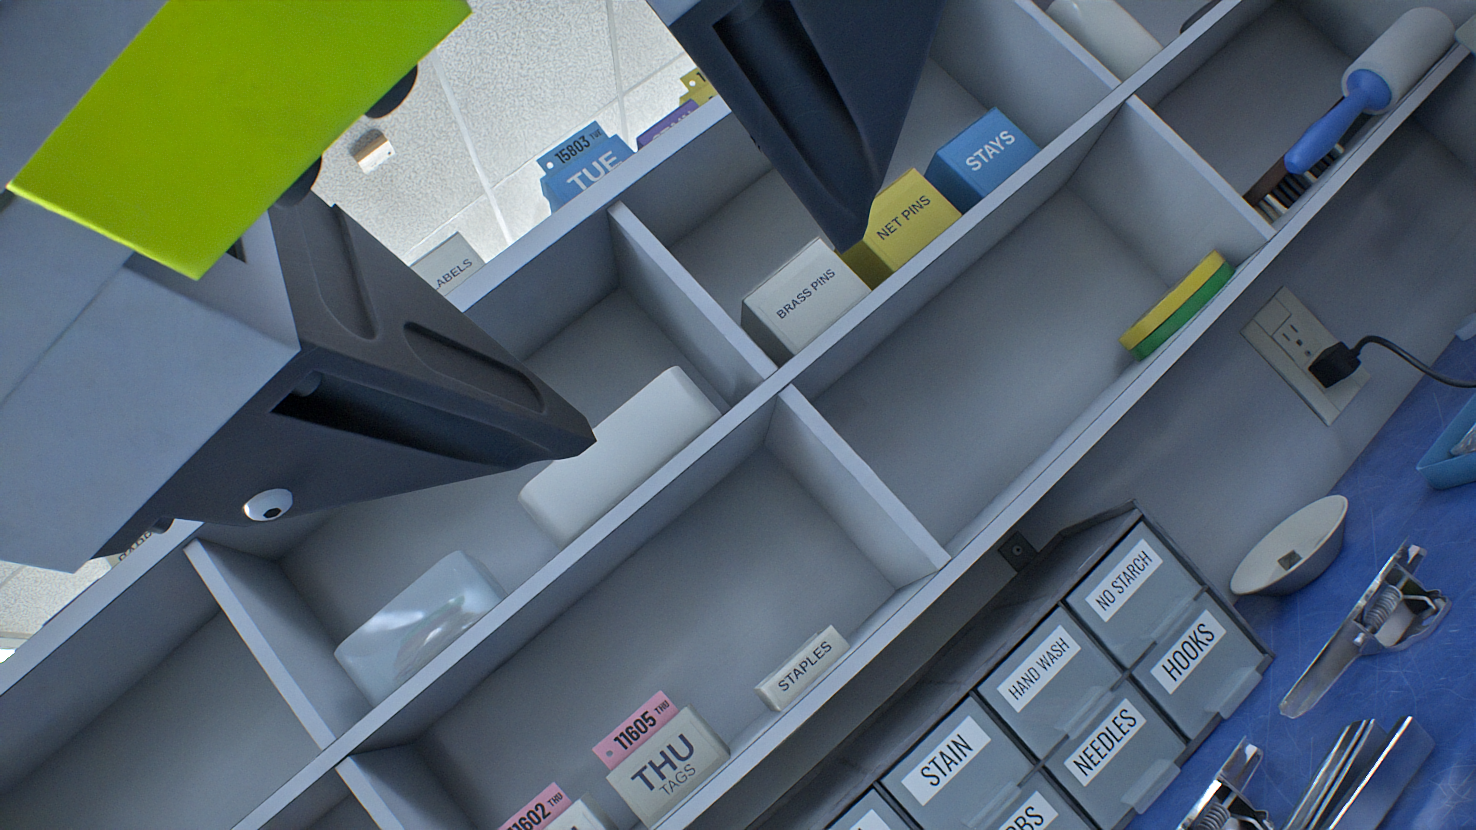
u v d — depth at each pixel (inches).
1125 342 27.85
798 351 25.61
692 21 3.21
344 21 2.13
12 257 2.54
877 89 4.14
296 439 4.03
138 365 3.14
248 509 4.23
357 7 2.11
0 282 2.58
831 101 4.23
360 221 112.91
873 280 28.01
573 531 23.29
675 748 22.40
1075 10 28.60
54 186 2.07
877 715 26.87
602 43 119.64
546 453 5.54
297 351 3.47
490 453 5.23
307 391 3.87
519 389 5.25
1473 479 21.02
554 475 23.64
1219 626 22.53
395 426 4.59
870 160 4.66
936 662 27.32
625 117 139.06
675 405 24.22
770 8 3.67
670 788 22.17
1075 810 21.56
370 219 114.10
